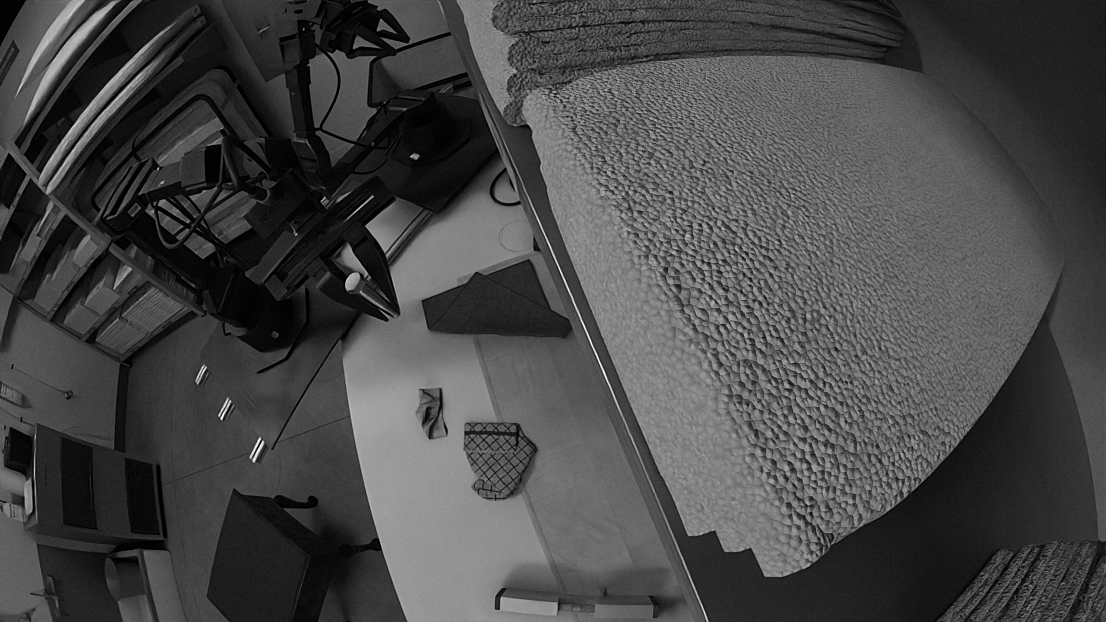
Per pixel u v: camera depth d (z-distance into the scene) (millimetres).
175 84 849
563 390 613
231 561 792
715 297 95
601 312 149
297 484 1368
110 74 495
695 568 126
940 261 102
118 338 1339
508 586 497
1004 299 97
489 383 618
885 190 114
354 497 1363
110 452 938
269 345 600
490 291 679
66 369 900
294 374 596
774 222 105
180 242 240
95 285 1017
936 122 145
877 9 170
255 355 600
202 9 654
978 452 134
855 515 73
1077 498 105
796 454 80
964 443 137
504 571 506
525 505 545
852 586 117
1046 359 153
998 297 97
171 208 1091
